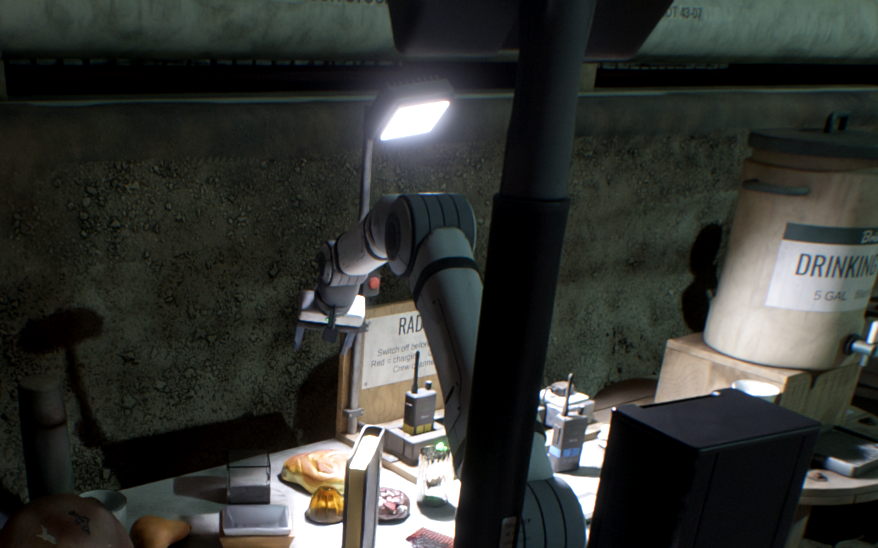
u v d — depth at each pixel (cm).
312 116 238.1
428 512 170.0
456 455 100.6
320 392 267.0
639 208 320.1
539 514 92.4
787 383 198.6
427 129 170.5
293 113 236.0
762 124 341.2
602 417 225.7
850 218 186.1
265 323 250.2
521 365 67.2
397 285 273.6
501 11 59.8
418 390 183.6
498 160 280.3
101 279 219.3
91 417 225.3
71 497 129.3
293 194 242.0
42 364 215.8
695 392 216.1
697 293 359.0
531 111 60.1
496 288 65.6
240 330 246.0
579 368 314.3
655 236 331.3
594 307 323.0
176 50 246.6
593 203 307.6
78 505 127.7
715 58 366.7
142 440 231.8
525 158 61.4
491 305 66.3
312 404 264.8
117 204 216.2
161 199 221.9
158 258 226.3
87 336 220.0
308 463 176.7
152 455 232.6
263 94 273.5
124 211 217.8
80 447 223.5
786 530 74.7
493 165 280.5
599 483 75.5
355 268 138.7
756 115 336.7
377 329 191.4
